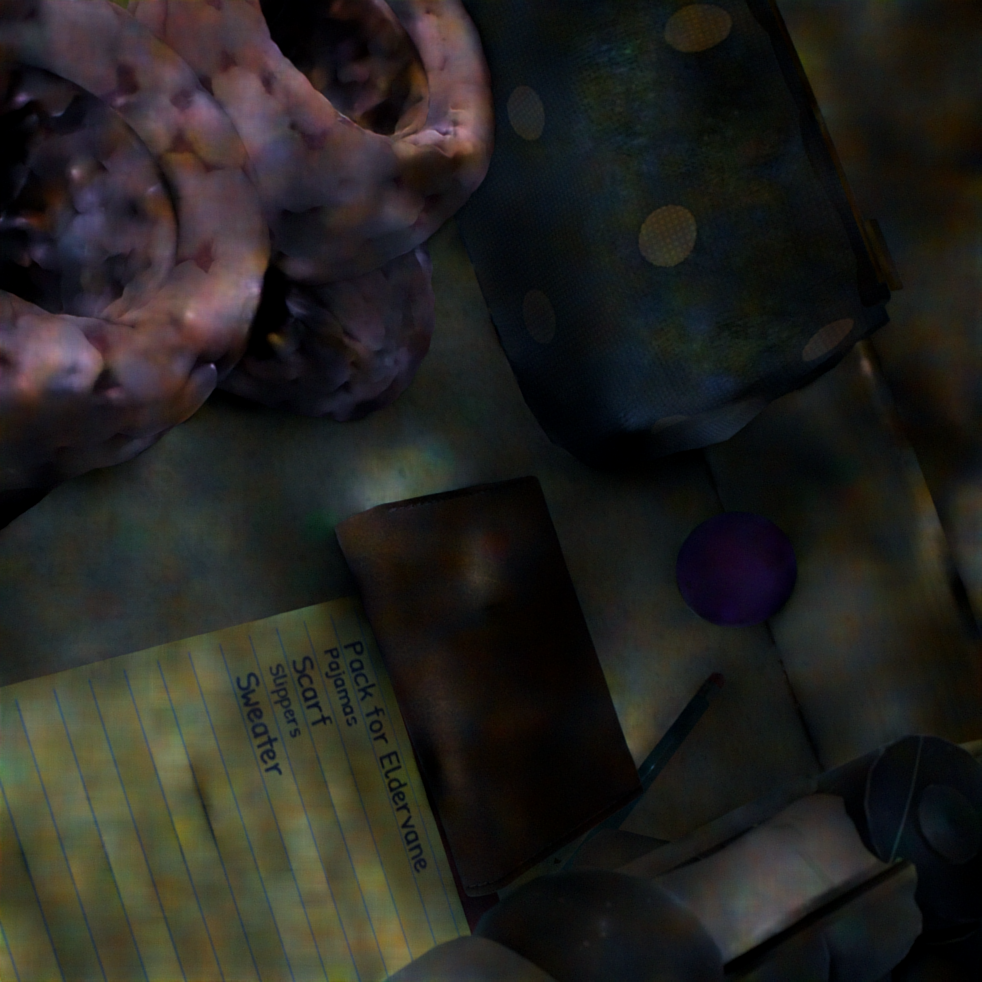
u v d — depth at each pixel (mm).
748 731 394
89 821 226
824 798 89
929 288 340
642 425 315
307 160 184
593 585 354
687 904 80
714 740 379
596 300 305
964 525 359
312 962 253
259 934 246
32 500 199
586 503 361
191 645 250
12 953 211
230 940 241
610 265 298
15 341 138
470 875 276
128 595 249
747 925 79
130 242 180
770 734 403
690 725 361
